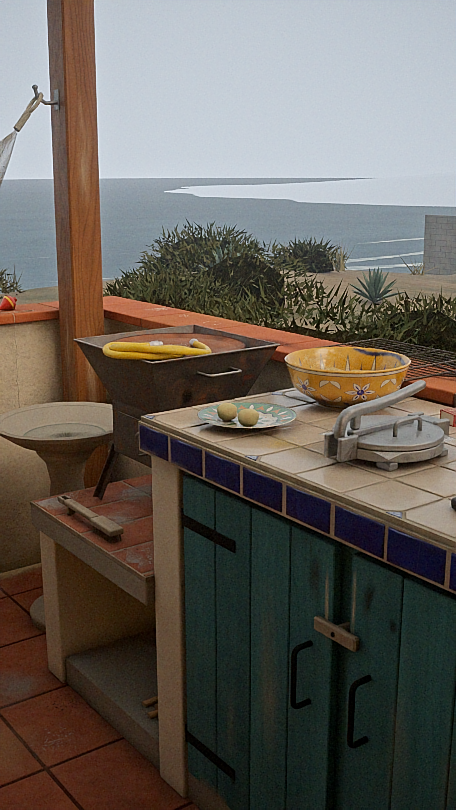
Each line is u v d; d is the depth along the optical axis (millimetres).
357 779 1452
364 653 1393
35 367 3010
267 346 2151
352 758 1454
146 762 2083
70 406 2812
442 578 1210
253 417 1686
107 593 2435
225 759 1775
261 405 1815
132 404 2186
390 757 1379
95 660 2374
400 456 1467
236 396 2199
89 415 2783
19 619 2761
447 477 1436
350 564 1421
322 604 1458
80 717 2258
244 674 1674
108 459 2314
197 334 2367
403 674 1329
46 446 2471
